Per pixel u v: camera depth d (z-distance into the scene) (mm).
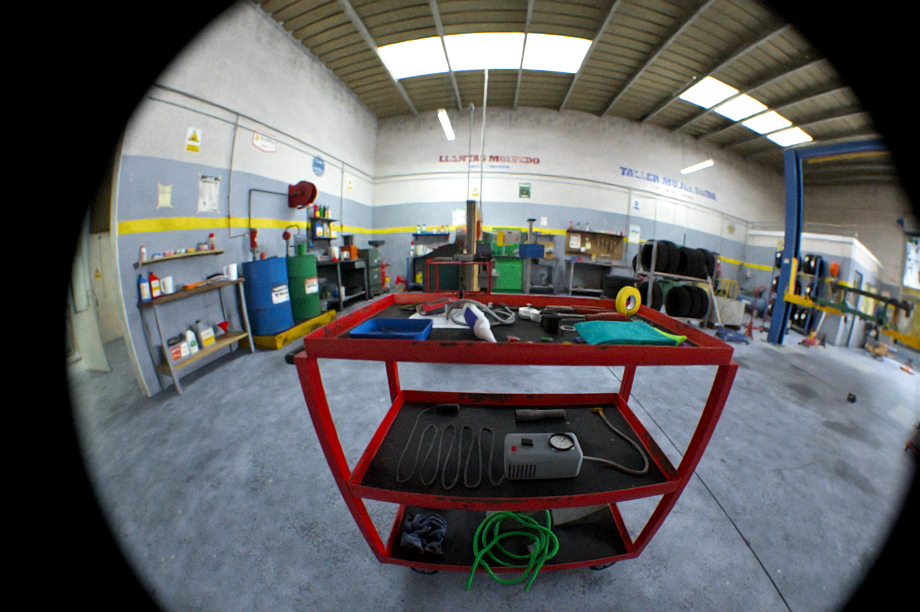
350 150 4339
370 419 1470
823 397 1530
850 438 909
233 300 2267
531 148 5538
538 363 368
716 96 3075
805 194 5249
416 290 6432
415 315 610
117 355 1580
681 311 3802
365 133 4731
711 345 436
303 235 3512
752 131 3728
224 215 1889
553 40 2664
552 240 6335
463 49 2926
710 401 432
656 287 3736
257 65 1352
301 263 2889
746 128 3728
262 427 1219
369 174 5426
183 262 1461
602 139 5414
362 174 5093
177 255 1283
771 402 1594
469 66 3495
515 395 859
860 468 637
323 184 3764
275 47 1416
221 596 323
